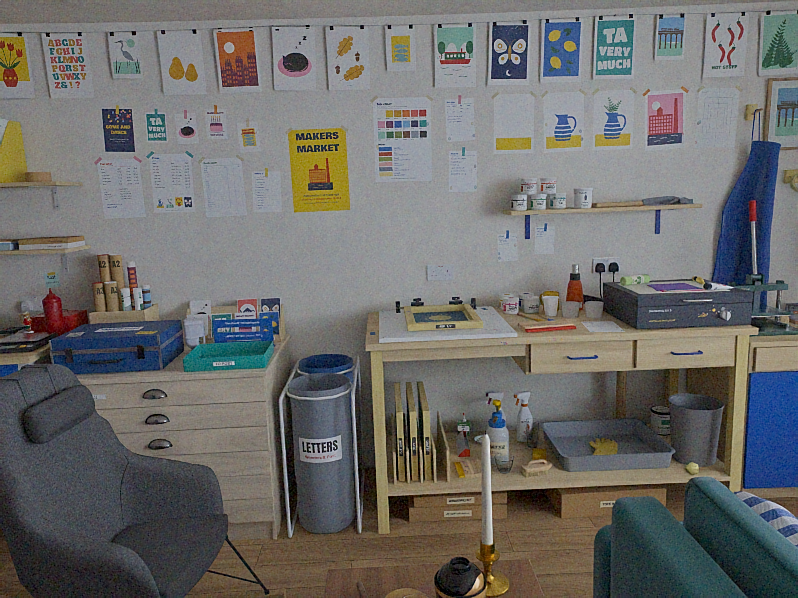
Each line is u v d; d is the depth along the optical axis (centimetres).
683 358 268.4
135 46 303.0
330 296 329.2
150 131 311.4
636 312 267.1
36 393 199.6
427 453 283.8
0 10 279.8
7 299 323.7
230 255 323.6
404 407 341.5
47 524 183.7
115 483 224.3
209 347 289.5
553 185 307.6
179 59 304.6
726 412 303.9
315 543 273.6
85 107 308.5
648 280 297.1
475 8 298.3
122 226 319.2
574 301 313.0
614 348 266.6
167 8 282.2
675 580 127.5
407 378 338.6
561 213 304.8
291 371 335.7
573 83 314.3
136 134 311.5
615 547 157.2
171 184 316.2
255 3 278.5
